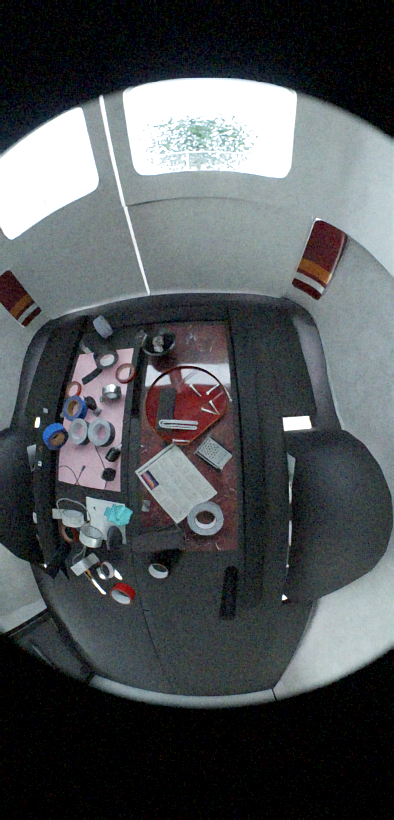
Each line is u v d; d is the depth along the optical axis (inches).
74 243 19.86
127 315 37.94
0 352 23.75
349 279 20.93
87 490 24.55
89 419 29.32
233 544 21.83
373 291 16.24
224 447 27.77
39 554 16.60
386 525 10.62
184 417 29.32
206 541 22.11
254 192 14.62
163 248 25.92
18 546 12.50
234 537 22.31
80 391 31.12
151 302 42.21
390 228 6.71
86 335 36.82
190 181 13.54
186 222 21.11
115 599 14.44
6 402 26.26
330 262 23.14
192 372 32.31
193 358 33.69
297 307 38.27
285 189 12.82
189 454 27.42
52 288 27.70
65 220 14.37
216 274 32.03
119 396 30.21
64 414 27.62
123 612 14.19
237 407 30.29
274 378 32.27
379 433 18.24
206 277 32.78
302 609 14.15
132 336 36.04
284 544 21.34
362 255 15.41
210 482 25.81
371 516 11.88
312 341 36.51
